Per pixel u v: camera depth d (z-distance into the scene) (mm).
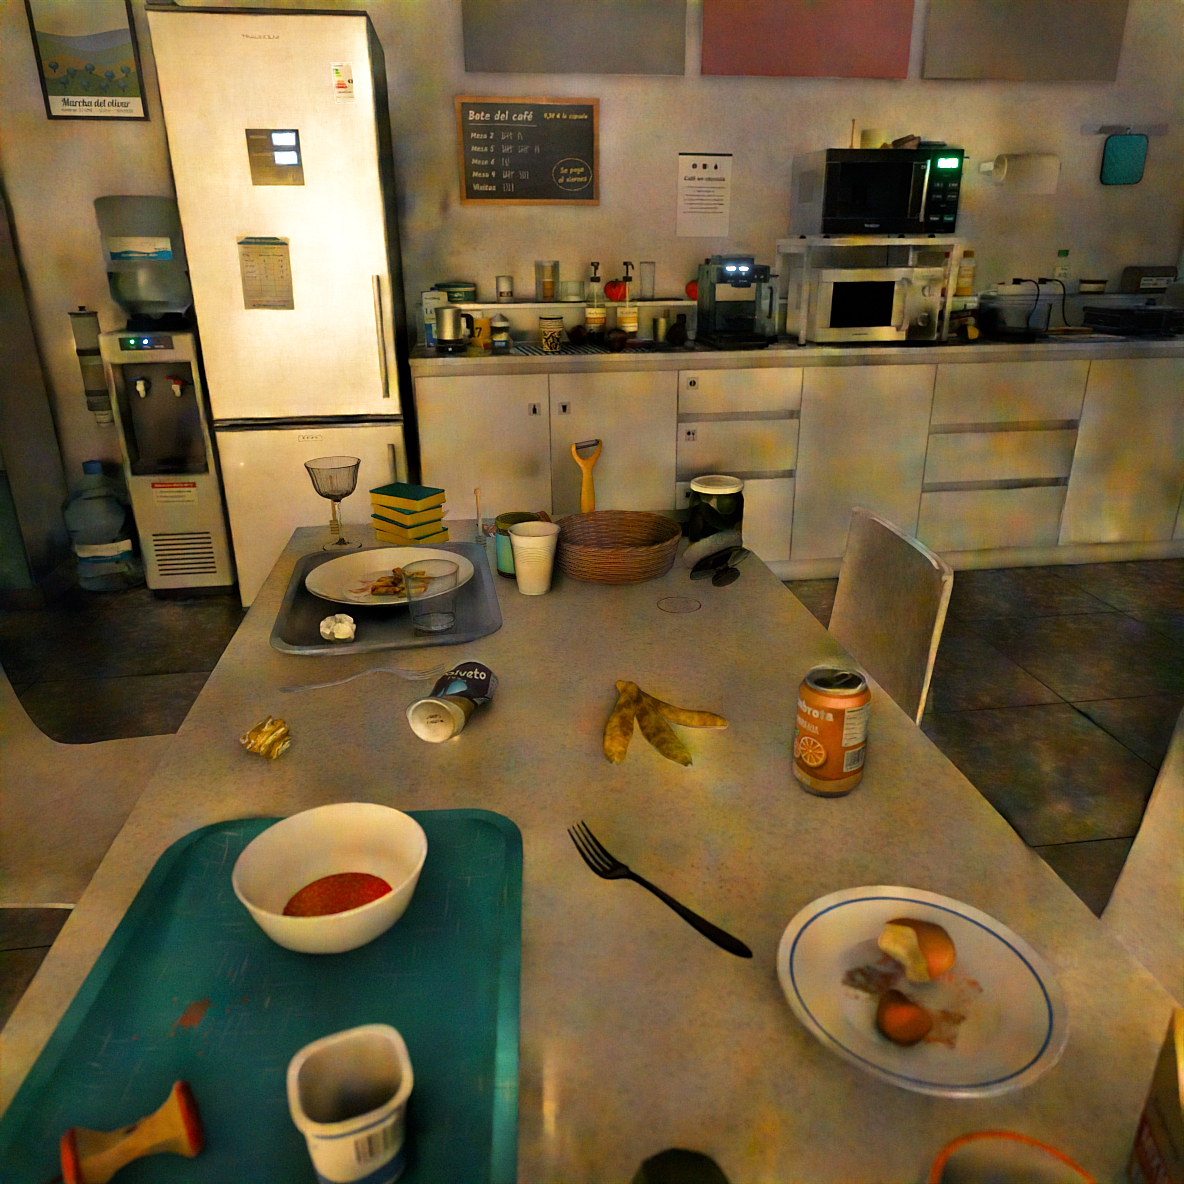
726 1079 576
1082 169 3697
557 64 3265
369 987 644
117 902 735
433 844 794
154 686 2734
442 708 954
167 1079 574
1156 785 938
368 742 968
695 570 1360
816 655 1164
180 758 940
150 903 702
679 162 3471
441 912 716
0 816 1420
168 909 714
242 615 3252
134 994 638
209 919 710
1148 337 3483
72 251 3290
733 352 3135
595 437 3193
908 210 3116
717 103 3418
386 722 1008
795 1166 522
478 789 884
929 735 2434
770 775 903
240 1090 566
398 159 3333
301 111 2632
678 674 1115
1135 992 640
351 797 872
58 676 2801
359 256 2791
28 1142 523
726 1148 532
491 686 1008
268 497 3013
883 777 899
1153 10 3519
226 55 2558
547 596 1364
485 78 3280
